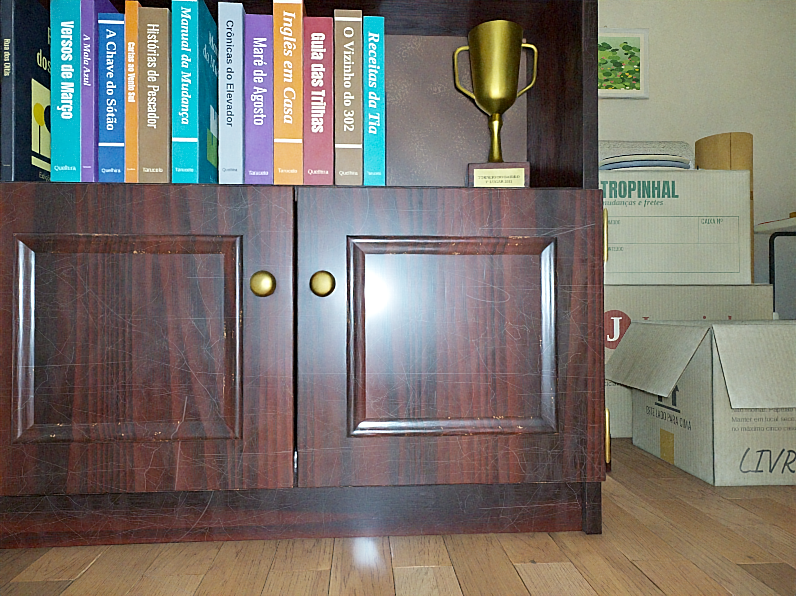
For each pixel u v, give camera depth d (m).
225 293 0.692
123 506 0.713
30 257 0.678
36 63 0.765
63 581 0.621
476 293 0.714
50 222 0.683
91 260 0.685
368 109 0.746
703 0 3.247
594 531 0.738
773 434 0.945
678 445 1.039
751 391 0.902
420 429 0.701
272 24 0.745
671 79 3.228
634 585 0.607
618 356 1.178
